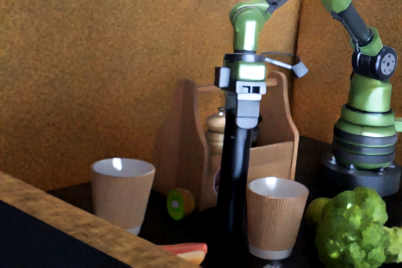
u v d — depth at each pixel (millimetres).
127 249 278
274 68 2639
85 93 2038
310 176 1731
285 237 1271
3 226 256
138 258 271
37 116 1936
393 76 2473
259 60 1348
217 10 2374
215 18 2372
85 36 2008
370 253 1198
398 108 2469
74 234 285
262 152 1549
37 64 1910
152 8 2170
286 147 1603
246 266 1239
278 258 1279
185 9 2269
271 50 2608
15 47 1856
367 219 1200
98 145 2103
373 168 1659
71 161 2043
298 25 2702
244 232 1373
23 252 239
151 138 2252
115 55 2094
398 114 2470
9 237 248
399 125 1728
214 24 2372
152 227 1346
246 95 1327
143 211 1303
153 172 1297
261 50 2567
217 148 1545
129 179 1256
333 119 2622
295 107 2715
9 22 1833
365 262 1201
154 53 2201
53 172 2005
